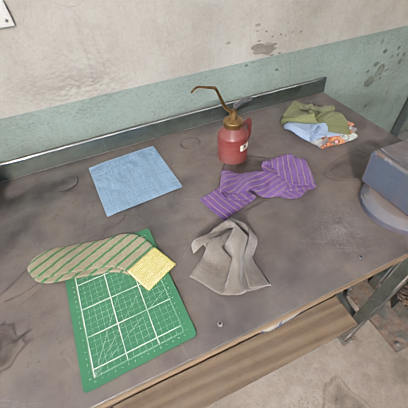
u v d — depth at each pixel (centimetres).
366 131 78.4
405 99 120.0
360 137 76.6
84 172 72.5
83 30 58.9
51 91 64.1
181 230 58.0
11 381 40.6
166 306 46.8
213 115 83.9
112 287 49.6
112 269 51.8
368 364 117.3
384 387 111.5
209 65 75.1
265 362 102.2
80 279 51.0
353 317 111.3
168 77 72.8
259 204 61.7
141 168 71.8
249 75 81.9
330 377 114.9
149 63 68.6
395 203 55.0
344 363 118.1
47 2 53.7
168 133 81.9
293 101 91.9
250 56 78.0
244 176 65.8
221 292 47.6
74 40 59.4
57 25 56.6
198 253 53.9
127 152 77.4
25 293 50.0
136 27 62.4
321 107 82.6
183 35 67.4
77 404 38.2
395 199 54.8
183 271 51.5
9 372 41.4
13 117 64.5
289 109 86.7
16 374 41.2
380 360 118.1
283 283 48.8
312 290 47.6
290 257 52.3
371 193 58.7
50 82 62.8
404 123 132.3
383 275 129.4
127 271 51.1
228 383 98.3
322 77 91.9
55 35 57.5
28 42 56.6
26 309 48.0
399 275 83.0
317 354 121.0
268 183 65.0
